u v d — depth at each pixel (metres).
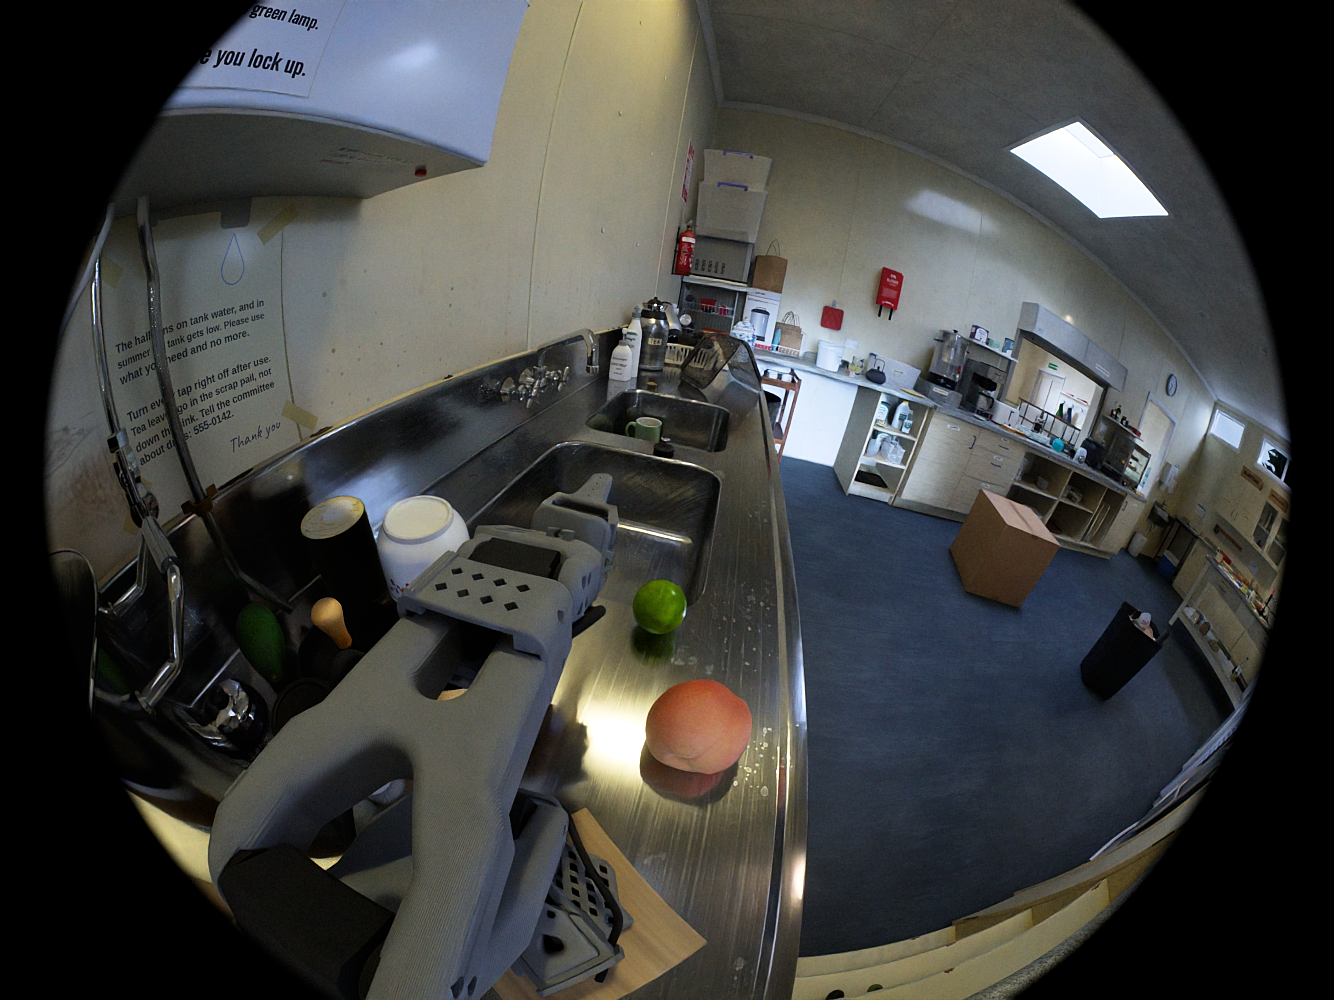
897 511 2.603
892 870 0.545
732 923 0.123
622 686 0.306
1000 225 1.846
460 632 0.102
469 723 0.065
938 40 0.579
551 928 0.080
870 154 1.934
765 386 3.025
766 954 0.097
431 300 0.445
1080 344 1.836
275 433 0.247
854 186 2.109
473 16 0.111
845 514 2.454
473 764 0.055
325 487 0.325
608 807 0.203
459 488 0.545
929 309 2.400
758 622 0.398
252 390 0.207
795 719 0.283
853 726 1.060
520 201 0.555
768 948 0.101
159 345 0.081
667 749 0.212
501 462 0.639
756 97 1.801
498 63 0.172
